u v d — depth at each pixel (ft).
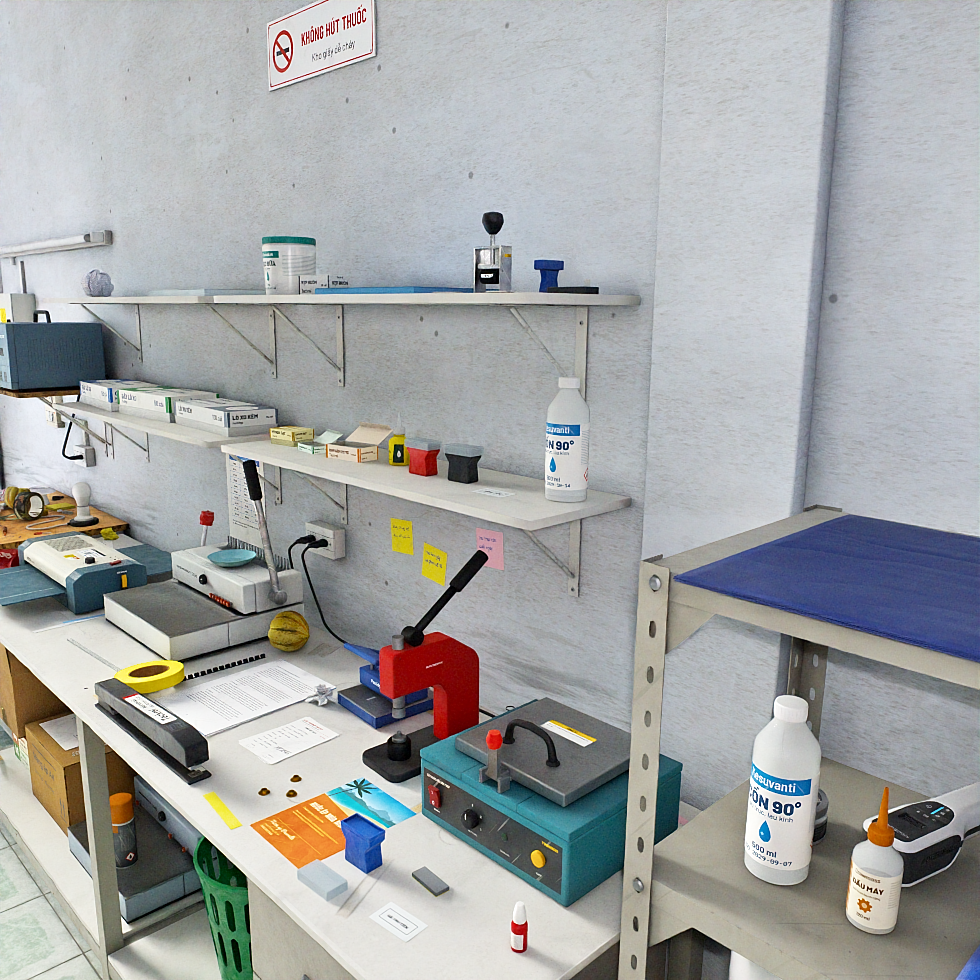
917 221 3.495
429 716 5.490
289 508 7.384
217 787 4.641
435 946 3.495
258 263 7.209
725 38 3.841
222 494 8.249
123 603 6.777
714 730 4.395
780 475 3.944
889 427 3.690
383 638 6.637
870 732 3.934
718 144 3.938
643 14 4.271
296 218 6.713
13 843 8.379
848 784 3.697
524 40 4.838
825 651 3.859
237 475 7.966
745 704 4.242
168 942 6.287
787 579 2.698
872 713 3.915
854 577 2.740
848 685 3.981
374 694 5.570
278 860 4.031
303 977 3.887
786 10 3.627
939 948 2.731
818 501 3.966
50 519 10.152
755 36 3.741
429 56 5.404
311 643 6.663
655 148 4.329
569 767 3.996
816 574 2.760
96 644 6.583
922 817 3.129
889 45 3.476
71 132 9.756
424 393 5.886
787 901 2.953
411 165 5.666
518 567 5.456
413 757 4.881
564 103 4.698
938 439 3.553
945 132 3.374
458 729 5.081
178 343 8.493
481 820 4.024
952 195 3.388
